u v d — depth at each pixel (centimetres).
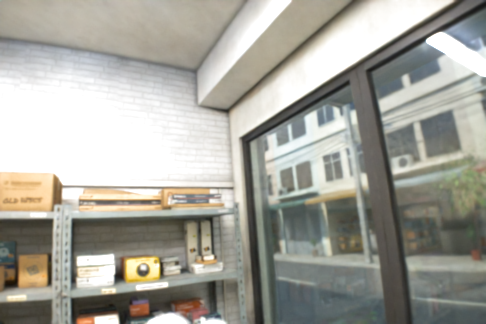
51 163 165.8
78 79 184.4
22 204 122.9
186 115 216.4
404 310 100.4
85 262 129.9
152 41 189.4
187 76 224.7
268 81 185.3
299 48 159.3
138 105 200.4
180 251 190.6
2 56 163.8
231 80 188.9
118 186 180.7
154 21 170.9
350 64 127.1
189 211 154.3
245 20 160.4
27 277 125.7
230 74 181.5
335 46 135.5
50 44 179.4
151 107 204.6
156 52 201.7
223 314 193.9
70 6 150.3
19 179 124.6
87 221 157.4
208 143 219.6
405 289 102.7
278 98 174.6
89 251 164.9
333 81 139.2
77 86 183.2
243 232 203.5
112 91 193.8
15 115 161.3
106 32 175.7
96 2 150.4
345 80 132.6
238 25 167.8
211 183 210.6
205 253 184.7
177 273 162.3
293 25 140.0
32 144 162.8
